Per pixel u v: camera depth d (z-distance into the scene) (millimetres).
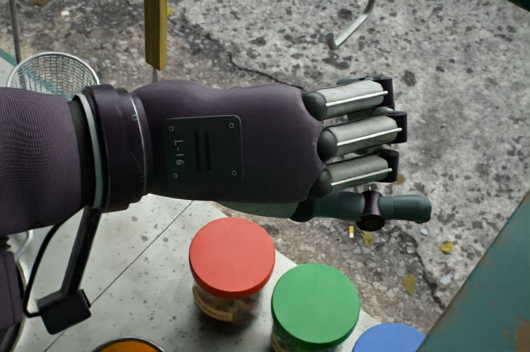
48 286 983
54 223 432
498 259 347
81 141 420
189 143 439
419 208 479
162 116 440
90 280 990
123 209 445
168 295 986
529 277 343
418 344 857
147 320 967
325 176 456
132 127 426
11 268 416
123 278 994
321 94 451
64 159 411
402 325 868
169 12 2474
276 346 911
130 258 1010
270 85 448
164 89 445
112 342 872
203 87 448
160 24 731
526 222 358
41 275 990
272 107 439
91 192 431
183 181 447
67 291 469
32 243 1013
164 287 991
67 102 436
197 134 438
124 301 978
